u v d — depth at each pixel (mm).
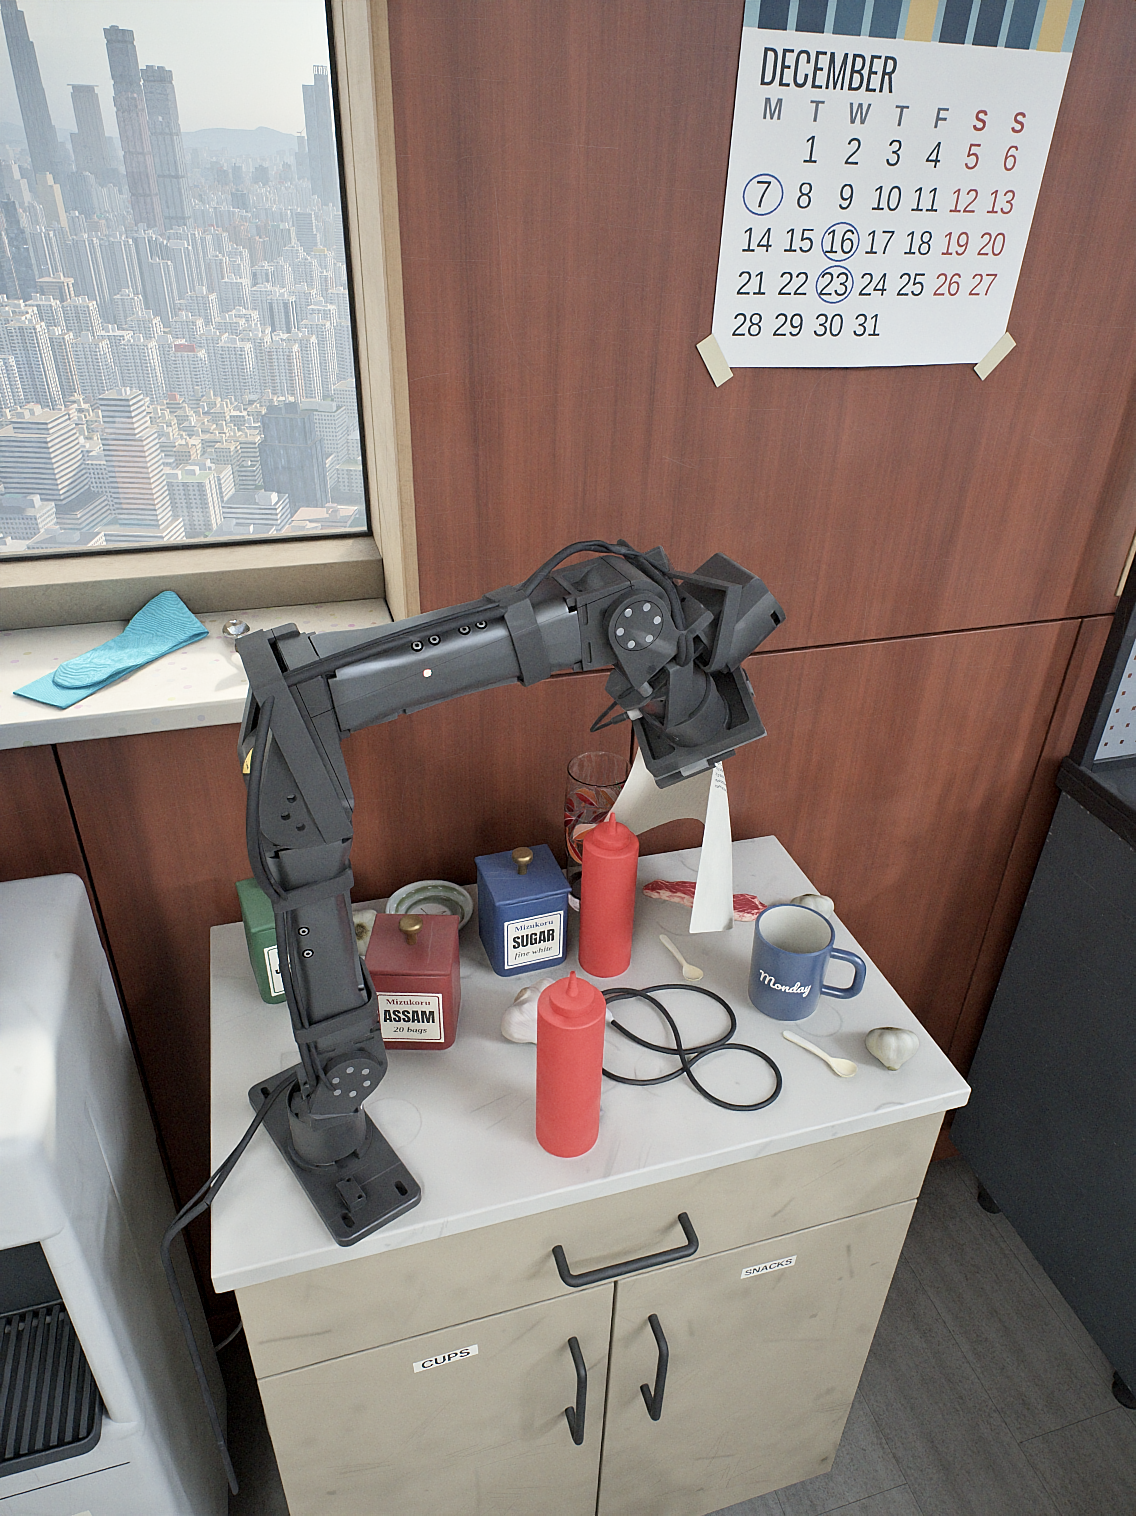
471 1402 1011
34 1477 918
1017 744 1391
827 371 1037
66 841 1057
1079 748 1357
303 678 614
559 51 829
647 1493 1234
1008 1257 1710
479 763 1154
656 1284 999
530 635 683
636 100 863
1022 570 1240
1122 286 1085
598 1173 877
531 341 938
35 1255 949
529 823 1218
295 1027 765
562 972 1083
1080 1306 1498
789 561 1138
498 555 1035
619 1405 1102
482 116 837
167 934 1150
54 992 850
